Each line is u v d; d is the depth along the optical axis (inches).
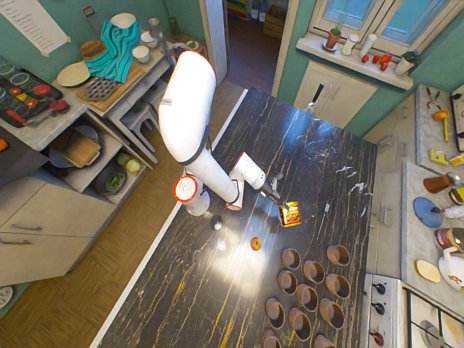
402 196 33.18
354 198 35.60
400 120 47.91
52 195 39.22
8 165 31.06
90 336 47.21
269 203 34.33
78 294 50.85
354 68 48.15
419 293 26.65
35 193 36.40
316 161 38.89
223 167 37.20
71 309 49.40
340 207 34.67
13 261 37.26
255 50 103.57
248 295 27.82
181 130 12.31
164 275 28.44
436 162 35.36
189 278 28.42
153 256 29.52
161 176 67.27
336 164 38.80
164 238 30.77
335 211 34.27
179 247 30.28
